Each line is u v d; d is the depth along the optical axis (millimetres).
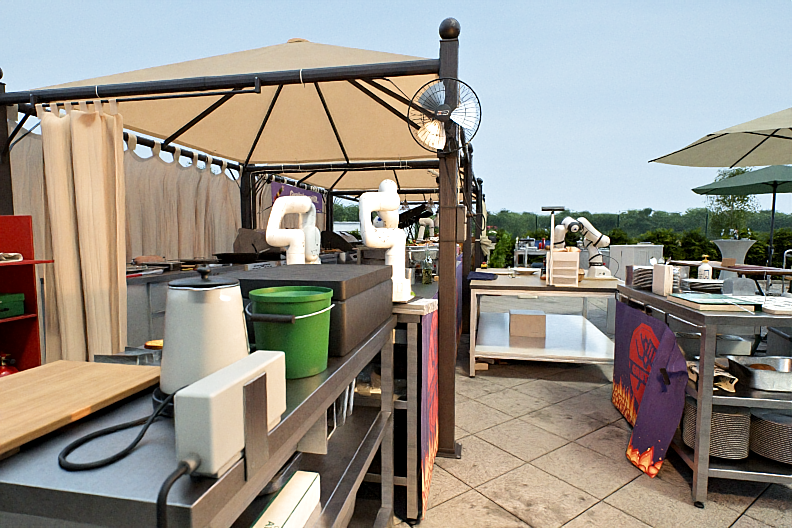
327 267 1525
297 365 907
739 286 2368
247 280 1097
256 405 610
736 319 1792
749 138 5208
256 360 653
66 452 593
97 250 2586
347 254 7684
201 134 4457
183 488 516
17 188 3011
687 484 2069
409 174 8061
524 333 4106
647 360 2405
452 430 2341
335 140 5085
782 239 11030
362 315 1216
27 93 2720
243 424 583
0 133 2802
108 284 2619
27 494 524
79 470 555
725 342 2432
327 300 946
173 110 3860
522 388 3372
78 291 2664
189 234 4828
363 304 1223
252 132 4982
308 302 900
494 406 3016
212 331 734
